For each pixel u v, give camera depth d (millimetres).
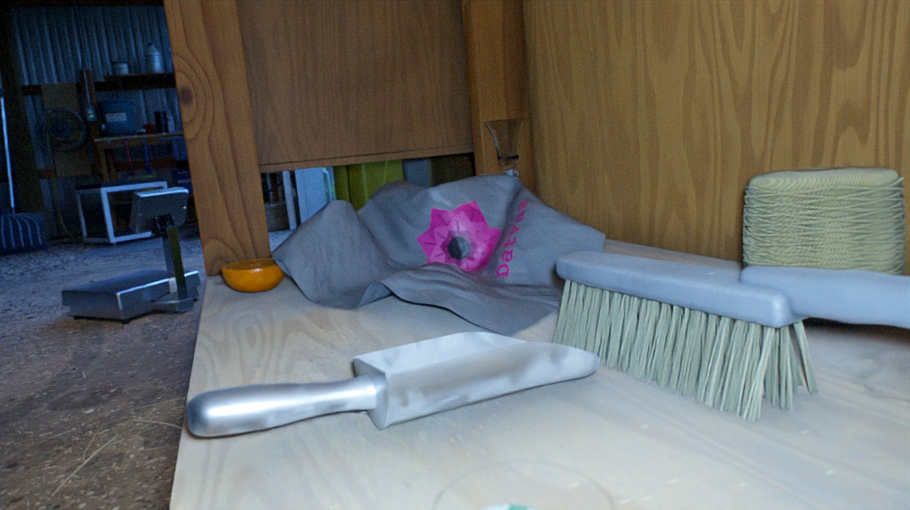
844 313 243
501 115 928
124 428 1167
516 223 613
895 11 430
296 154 884
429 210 676
